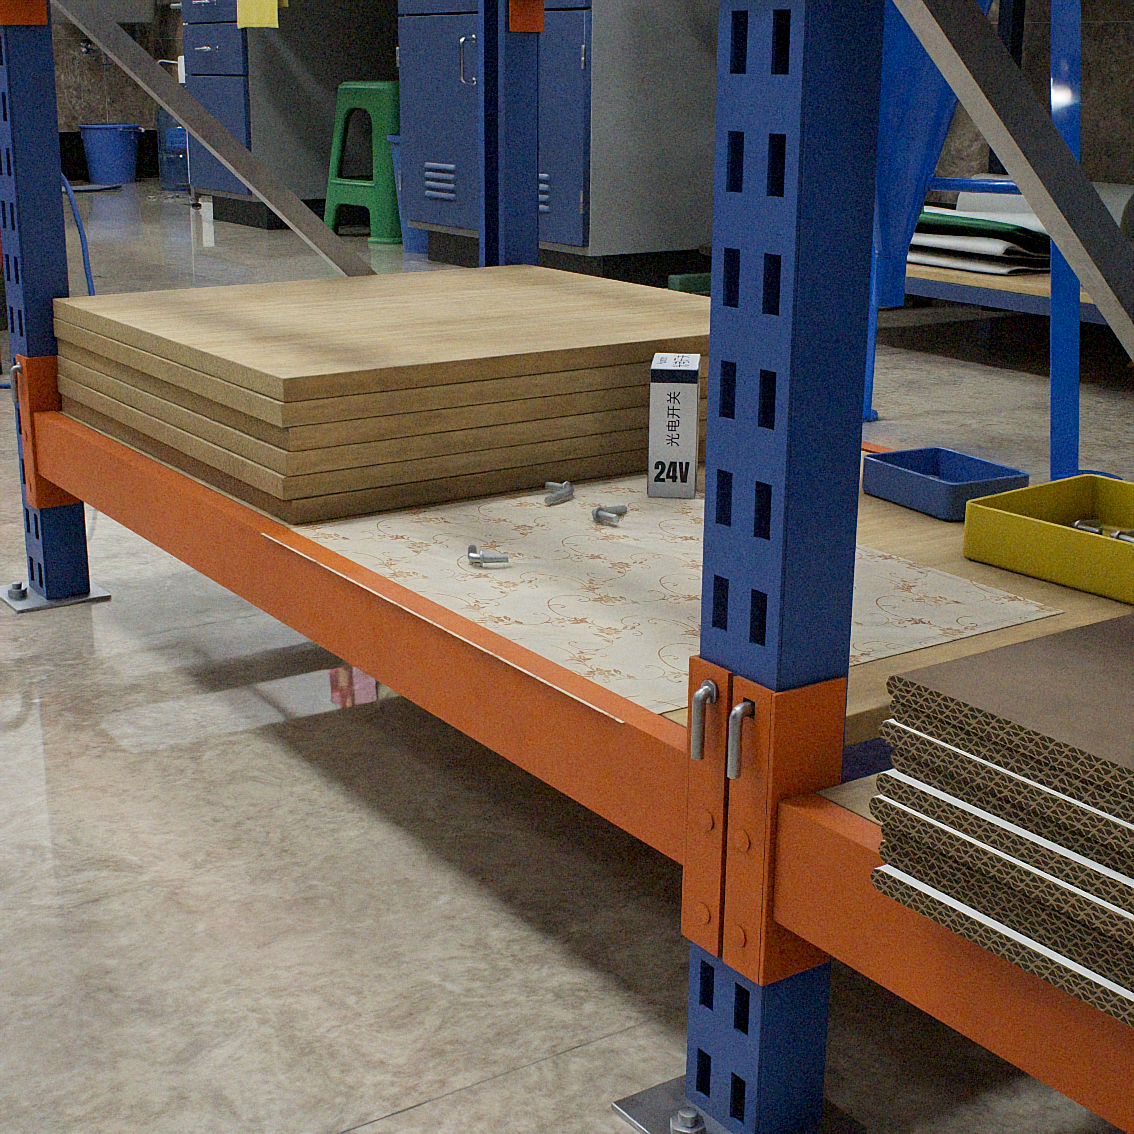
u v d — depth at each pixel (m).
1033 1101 0.892
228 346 1.354
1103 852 0.613
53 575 1.694
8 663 1.528
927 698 0.674
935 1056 0.933
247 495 1.312
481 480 1.335
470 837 1.194
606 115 3.863
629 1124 0.871
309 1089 0.898
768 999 0.824
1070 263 0.873
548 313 1.538
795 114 0.709
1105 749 0.614
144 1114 0.875
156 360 1.414
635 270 4.035
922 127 2.169
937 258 3.111
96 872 1.137
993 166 3.693
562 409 1.364
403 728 1.388
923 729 0.680
